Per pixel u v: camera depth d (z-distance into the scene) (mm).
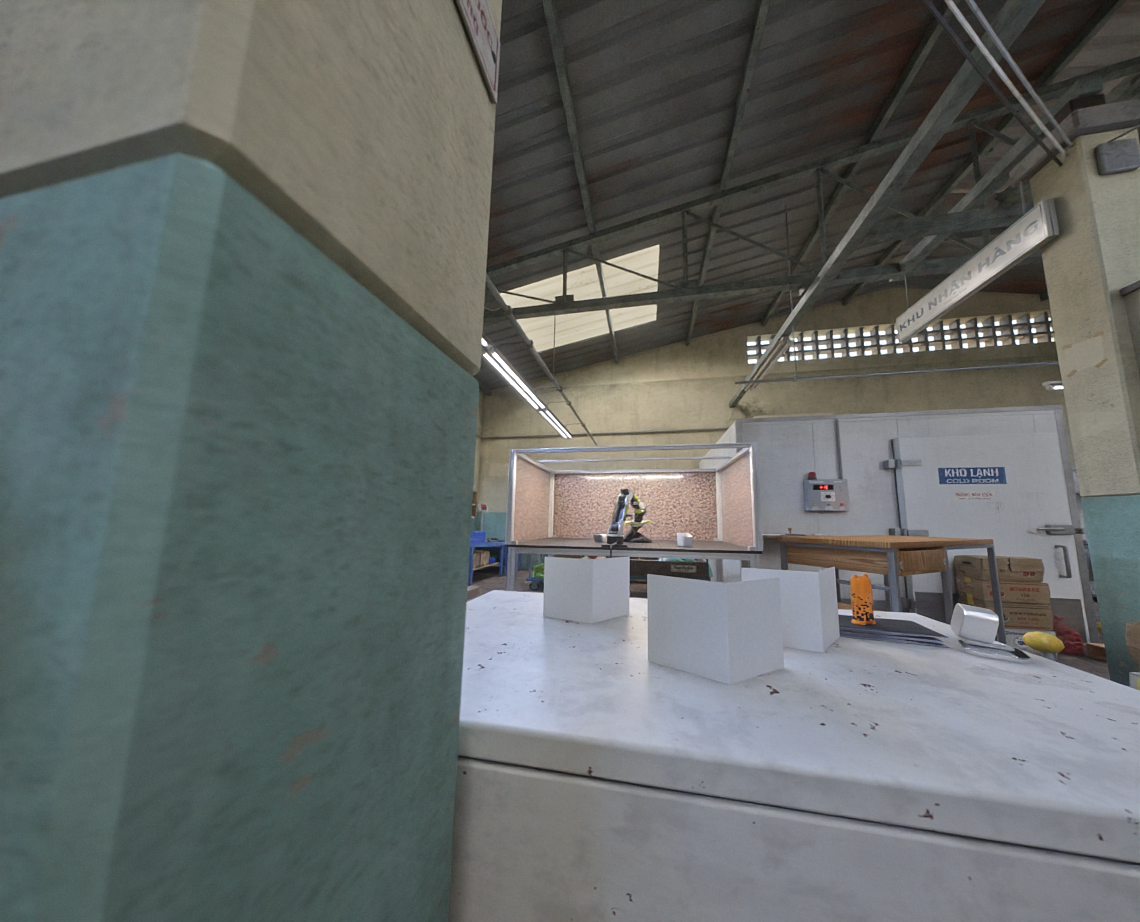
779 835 256
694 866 264
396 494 199
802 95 2452
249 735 125
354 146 171
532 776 295
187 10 121
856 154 2792
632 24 1974
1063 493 2496
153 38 123
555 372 5964
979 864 232
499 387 6146
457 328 264
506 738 303
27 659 97
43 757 91
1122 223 1410
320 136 153
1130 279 1381
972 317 4874
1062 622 2405
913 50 2304
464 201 275
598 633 564
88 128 124
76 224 118
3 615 101
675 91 2319
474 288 290
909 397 4879
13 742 94
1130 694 379
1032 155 1620
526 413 5998
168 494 105
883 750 281
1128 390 1338
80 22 134
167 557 104
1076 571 2427
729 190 2963
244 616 124
